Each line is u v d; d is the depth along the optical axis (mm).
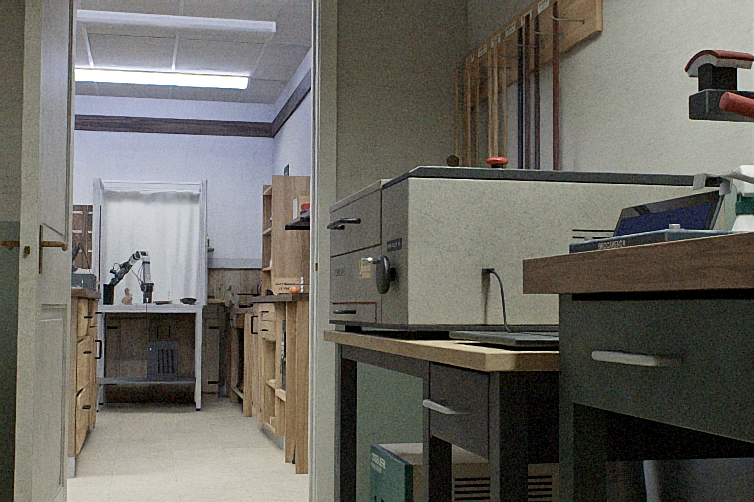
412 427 3899
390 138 3934
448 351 1531
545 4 3182
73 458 5163
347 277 2349
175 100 9846
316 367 3833
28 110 2795
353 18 3926
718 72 1258
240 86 8915
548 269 1293
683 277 970
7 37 3659
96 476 5217
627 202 1909
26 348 2765
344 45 3914
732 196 2189
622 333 1153
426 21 3987
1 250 3621
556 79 3027
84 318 5489
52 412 3237
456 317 1830
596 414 1309
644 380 1101
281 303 6196
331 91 3881
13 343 3614
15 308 3621
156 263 9154
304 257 7529
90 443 6461
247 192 9947
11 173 3640
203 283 8538
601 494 1305
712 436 1510
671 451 1496
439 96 3983
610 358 1095
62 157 3406
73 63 3624
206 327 9301
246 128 9953
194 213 9240
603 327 1201
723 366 952
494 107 3467
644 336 1103
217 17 7040
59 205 3343
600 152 2827
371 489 2447
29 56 2802
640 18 2610
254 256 9932
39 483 2959
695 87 2344
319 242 3844
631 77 2654
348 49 3917
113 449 6197
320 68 3876
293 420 5728
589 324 1239
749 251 865
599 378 1209
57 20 3220
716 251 914
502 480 1397
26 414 2757
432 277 1825
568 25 3006
